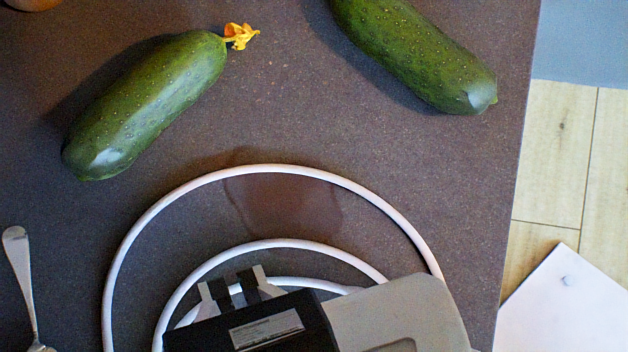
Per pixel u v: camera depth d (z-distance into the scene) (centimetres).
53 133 66.5
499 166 65.6
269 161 65.8
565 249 154.1
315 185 65.3
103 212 65.0
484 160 65.7
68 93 67.2
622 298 152.0
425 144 66.0
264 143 66.1
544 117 161.2
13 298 63.5
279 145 66.1
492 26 68.2
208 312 49.2
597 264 154.8
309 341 37.3
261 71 67.5
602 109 161.5
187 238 64.5
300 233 64.5
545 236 156.0
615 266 154.7
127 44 68.1
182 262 64.1
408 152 65.9
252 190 65.2
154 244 64.4
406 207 64.9
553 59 162.7
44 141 66.3
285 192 65.2
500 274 63.7
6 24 68.6
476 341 62.6
